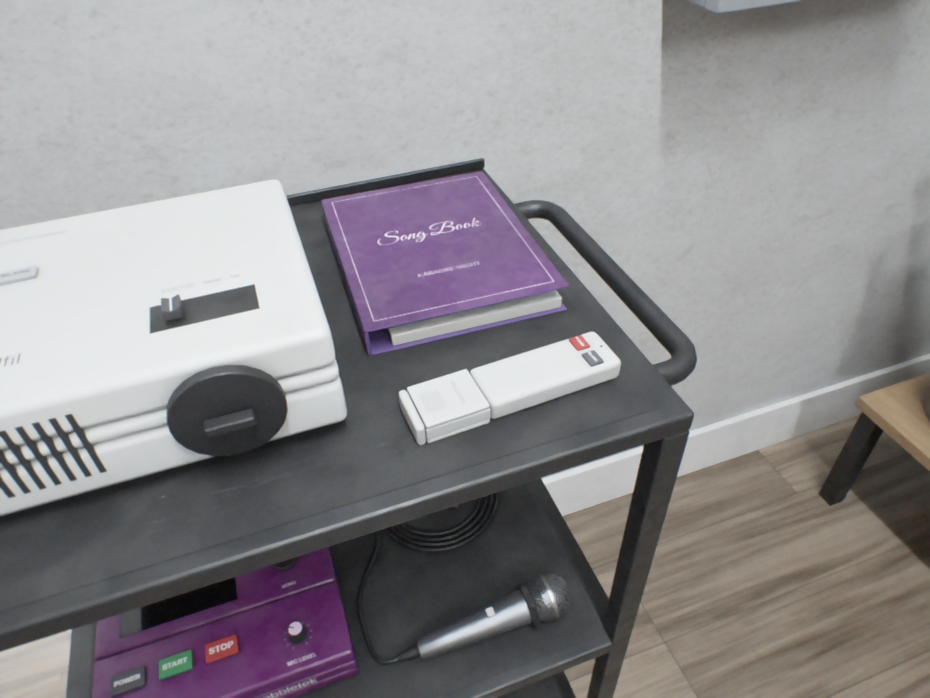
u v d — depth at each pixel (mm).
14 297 461
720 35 851
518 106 815
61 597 398
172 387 409
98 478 433
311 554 754
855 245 1220
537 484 888
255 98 704
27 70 619
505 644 728
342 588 783
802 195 1089
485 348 555
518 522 844
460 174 794
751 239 1112
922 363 1568
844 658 1190
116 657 672
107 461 427
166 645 680
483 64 767
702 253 1092
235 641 678
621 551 635
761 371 1374
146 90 663
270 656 668
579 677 1179
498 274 588
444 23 723
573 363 510
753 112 947
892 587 1288
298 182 777
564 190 917
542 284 575
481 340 563
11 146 653
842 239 1196
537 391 492
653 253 1052
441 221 659
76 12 605
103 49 630
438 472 459
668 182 972
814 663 1185
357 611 761
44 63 620
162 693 644
